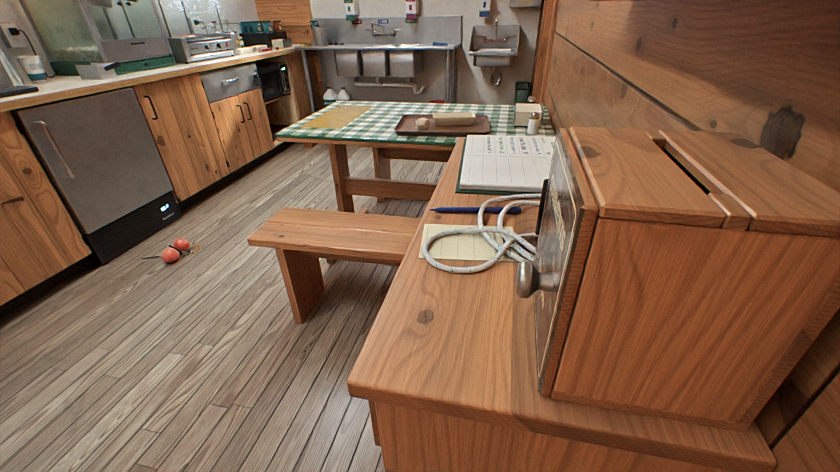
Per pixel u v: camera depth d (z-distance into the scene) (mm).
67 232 1885
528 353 348
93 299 1842
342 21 3776
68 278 1991
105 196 2033
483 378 325
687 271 222
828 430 229
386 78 4004
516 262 472
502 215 558
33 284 1766
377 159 2530
